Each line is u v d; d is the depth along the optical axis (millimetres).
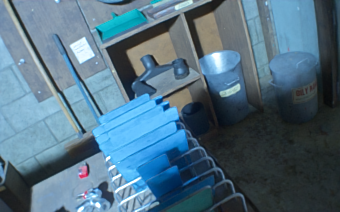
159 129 497
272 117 1870
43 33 1576
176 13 1445
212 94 1839
